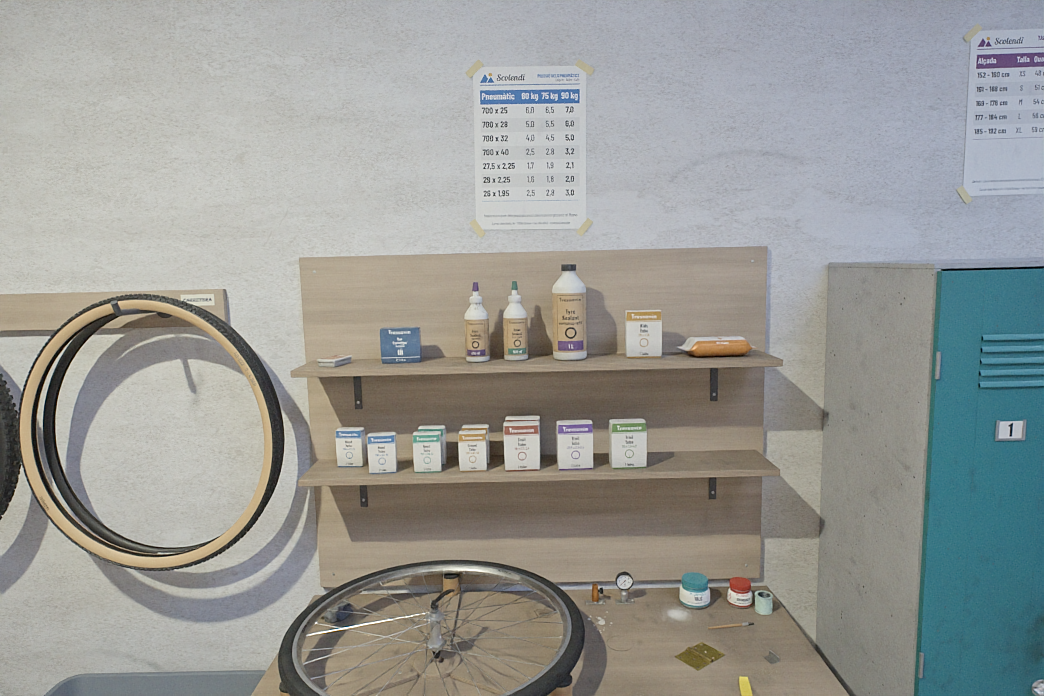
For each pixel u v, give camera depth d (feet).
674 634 5.550
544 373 6.094
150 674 6.279
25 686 6.573
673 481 6.220
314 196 5.957
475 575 6.345
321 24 5.770
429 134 5.884
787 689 4.815
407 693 4.873
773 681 4.909
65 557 6.400
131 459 6.273
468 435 5.668
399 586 6.425
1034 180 5.909
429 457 5.696
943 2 5.728
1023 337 4.440
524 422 5.736
